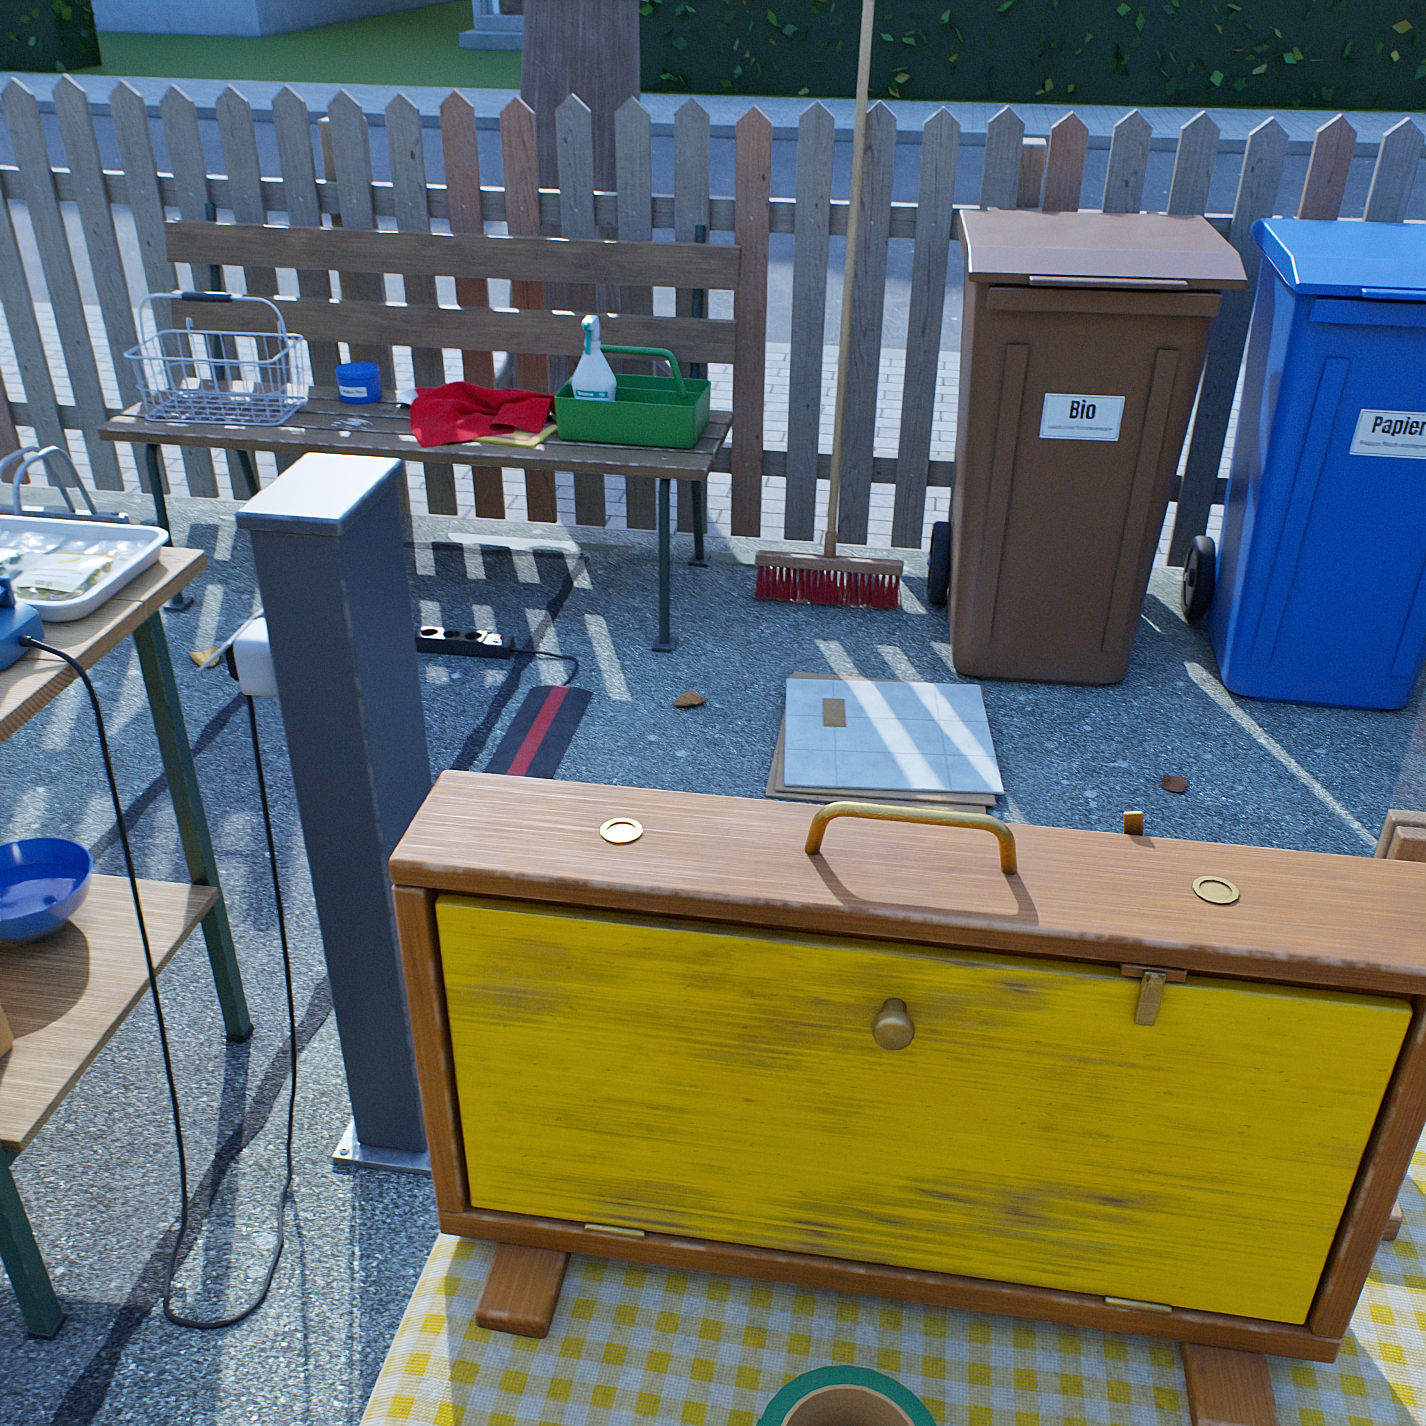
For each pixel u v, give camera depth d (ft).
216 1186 5.998
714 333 10.434
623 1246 2.669
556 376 14.243
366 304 10.778
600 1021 2.393
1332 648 9.401
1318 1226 2.366
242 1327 5.417
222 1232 5.800
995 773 8.768
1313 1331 2.484
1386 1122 2.217
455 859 2.278
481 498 12.017
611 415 9.856
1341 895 2.216
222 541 12.032
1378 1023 2.130
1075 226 9.013
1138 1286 2.513
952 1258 2.555
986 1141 2.391
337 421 10.365
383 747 5.168
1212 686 9.935
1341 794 8.736
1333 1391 2.539
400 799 5.395
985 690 9.857
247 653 4.956
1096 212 10.146
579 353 10.633
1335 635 9.346
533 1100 2.521
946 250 10.357
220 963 6.510
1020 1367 2.571
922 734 9.174
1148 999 2.158
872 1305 2.681
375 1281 5.599
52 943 5.890
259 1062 6.640
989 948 2.227
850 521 11.577
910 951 2.219
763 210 10.422
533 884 2.248
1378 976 2.079
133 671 9.994
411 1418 2.454
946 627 10.716
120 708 9.536
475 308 10.696
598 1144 2.553
